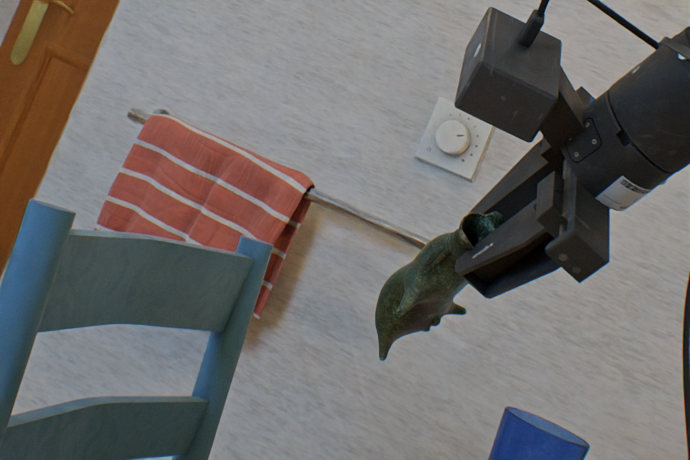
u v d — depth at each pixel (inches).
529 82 27.60
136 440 44.20
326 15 69.46
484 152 65.07
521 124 27.96
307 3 69.95
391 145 66.83
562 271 62.82
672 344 60.55
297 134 68.58
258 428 65.96
